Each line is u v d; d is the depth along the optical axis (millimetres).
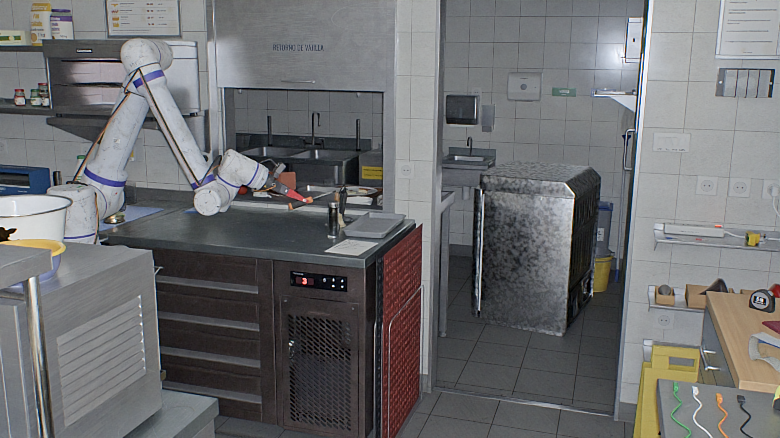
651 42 3059
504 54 5785
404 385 3339
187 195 3867
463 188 5868
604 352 4231
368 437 3264
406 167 3484
